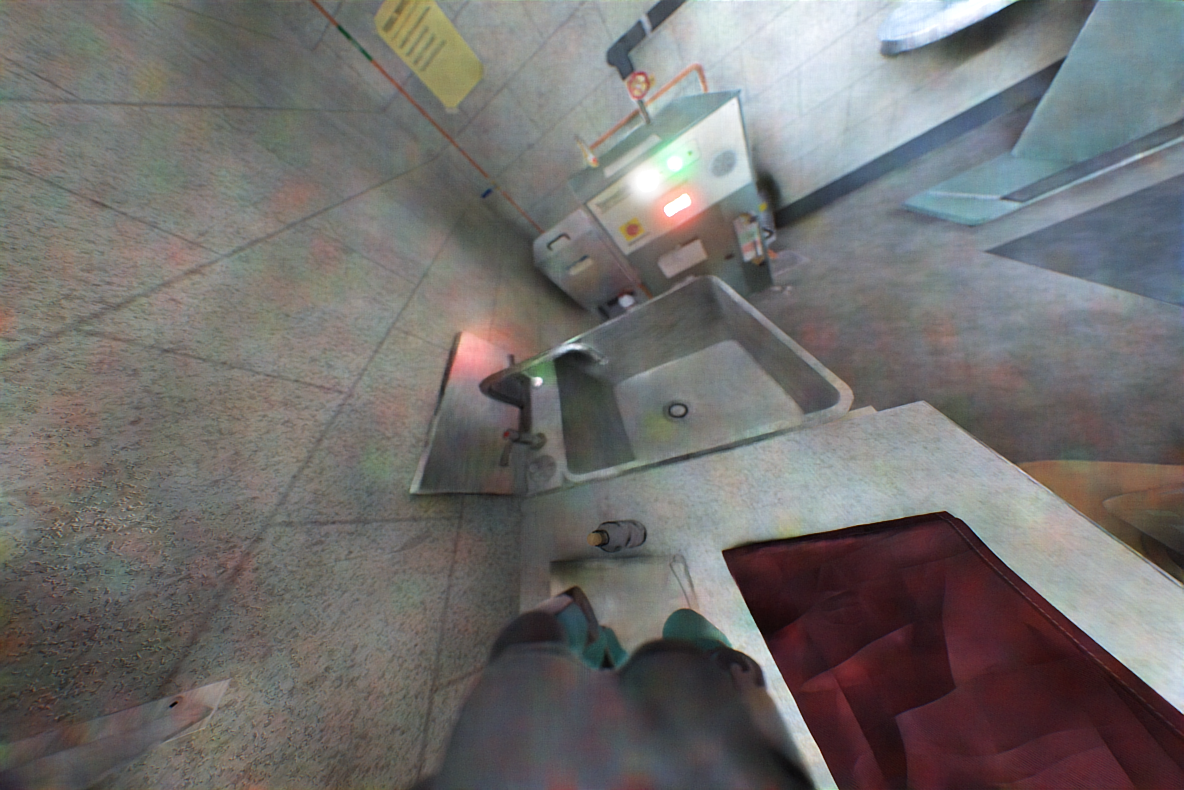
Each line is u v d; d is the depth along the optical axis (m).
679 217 1.060
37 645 0.166
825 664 0.225
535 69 1.011
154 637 0.193
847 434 0.305
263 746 0.201
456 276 0.784
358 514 0.317
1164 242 0.830
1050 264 0.941
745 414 0.653
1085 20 1.103
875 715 0.202
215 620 0.214
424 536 0.355
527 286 1.189
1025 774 0.166
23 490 0.188
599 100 1.107
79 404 0.222
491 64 0.986
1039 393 0.798
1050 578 0.198
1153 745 0.154
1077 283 0.883
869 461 0.284
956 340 0.964
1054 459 0.723
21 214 0.254
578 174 1.244
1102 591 0.186
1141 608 0.177
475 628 0.341
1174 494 0.308
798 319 1.322
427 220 0.840
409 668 0.278
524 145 1.197
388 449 0.382
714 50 1.032
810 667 0.228
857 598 0.236
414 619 0.302
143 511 0.217
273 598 0.240
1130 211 0.909
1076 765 0.161
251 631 0.223
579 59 1.005
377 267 0.565
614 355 0.788
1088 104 0.925
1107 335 0.791
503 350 0.752
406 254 0.664
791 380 0.511
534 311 1.087
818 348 1.198
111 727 0.167
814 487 0.295
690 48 1.020
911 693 0.200
